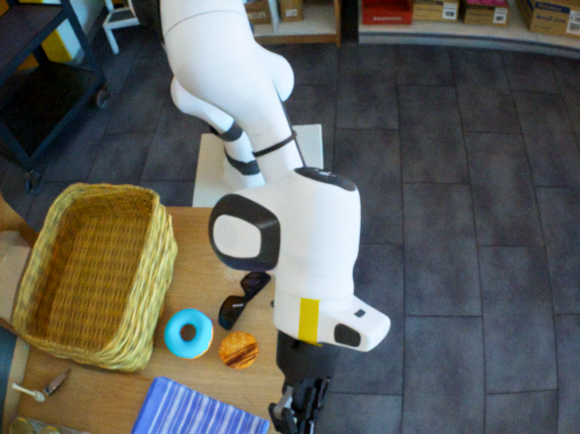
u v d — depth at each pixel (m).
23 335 0.786
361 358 1.710
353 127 2.255
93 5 2.855
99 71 2.375
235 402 0.859
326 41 2.582
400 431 1.556
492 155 2.084
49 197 2.282
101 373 0.913
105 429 0.852
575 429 1.427
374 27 2.440
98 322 0.888
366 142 2.201
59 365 0.930
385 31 2.417
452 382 1.617
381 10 2.501
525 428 1.480
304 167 0.531
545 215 1.897
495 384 1.586
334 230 0.500
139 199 0.949
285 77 0.951
